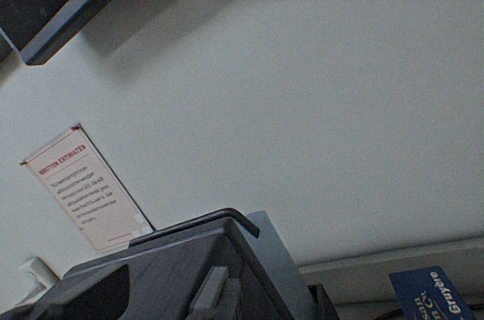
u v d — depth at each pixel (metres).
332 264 0.442
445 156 0.334
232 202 0.461
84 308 0.091
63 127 0.495
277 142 0.389
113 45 0.395
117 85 0.423
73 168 0.533
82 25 0.333
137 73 0.404
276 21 0.321
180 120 0.419
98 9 0.317
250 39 0.338
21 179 0.600
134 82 0.412
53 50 0.355
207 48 0.358
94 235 0.613
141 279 0.172
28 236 0.699
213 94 0.384
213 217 0.259
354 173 0.377
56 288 0.237
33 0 0.315
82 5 0.301
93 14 0.322
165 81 0.397
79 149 0.506
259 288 0.189
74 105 0.465
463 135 0.319
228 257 0.168
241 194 0.448
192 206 0.491
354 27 0.302
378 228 0.404
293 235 0.455
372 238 0.415
